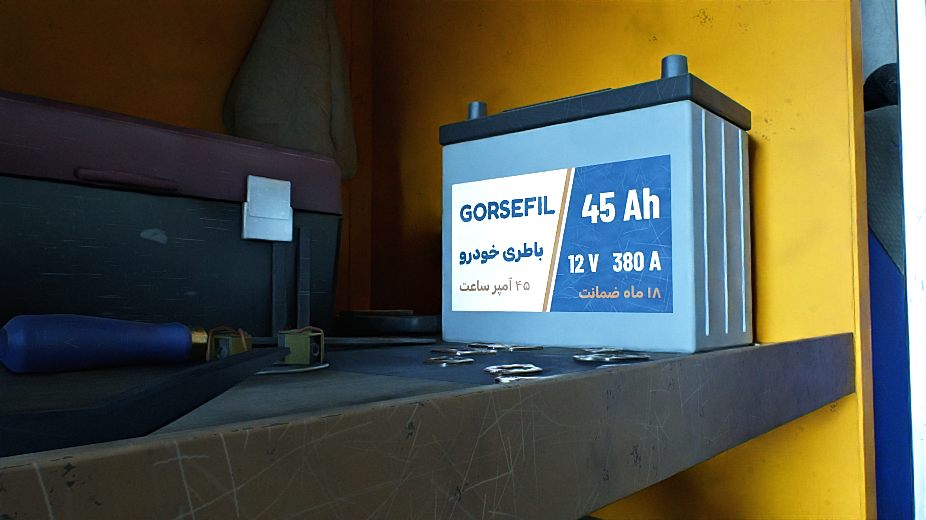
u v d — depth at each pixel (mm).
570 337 542
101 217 474
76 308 463
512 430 202
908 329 390
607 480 243
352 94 953
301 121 802
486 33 854
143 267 497
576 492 227
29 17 652
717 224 521
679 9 696
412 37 935
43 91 659
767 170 636
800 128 619
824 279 601
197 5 783
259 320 570
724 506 647
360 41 968
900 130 397
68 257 459
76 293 463
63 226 456
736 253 550
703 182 502
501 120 592
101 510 115
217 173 542
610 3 746
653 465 271
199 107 781
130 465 118
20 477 106
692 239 485
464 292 611
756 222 640
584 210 538
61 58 672
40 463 108
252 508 136
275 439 141
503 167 591
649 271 502
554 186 557
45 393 275
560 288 549
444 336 625
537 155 569
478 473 189
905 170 394
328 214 655
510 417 201
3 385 301
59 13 672
